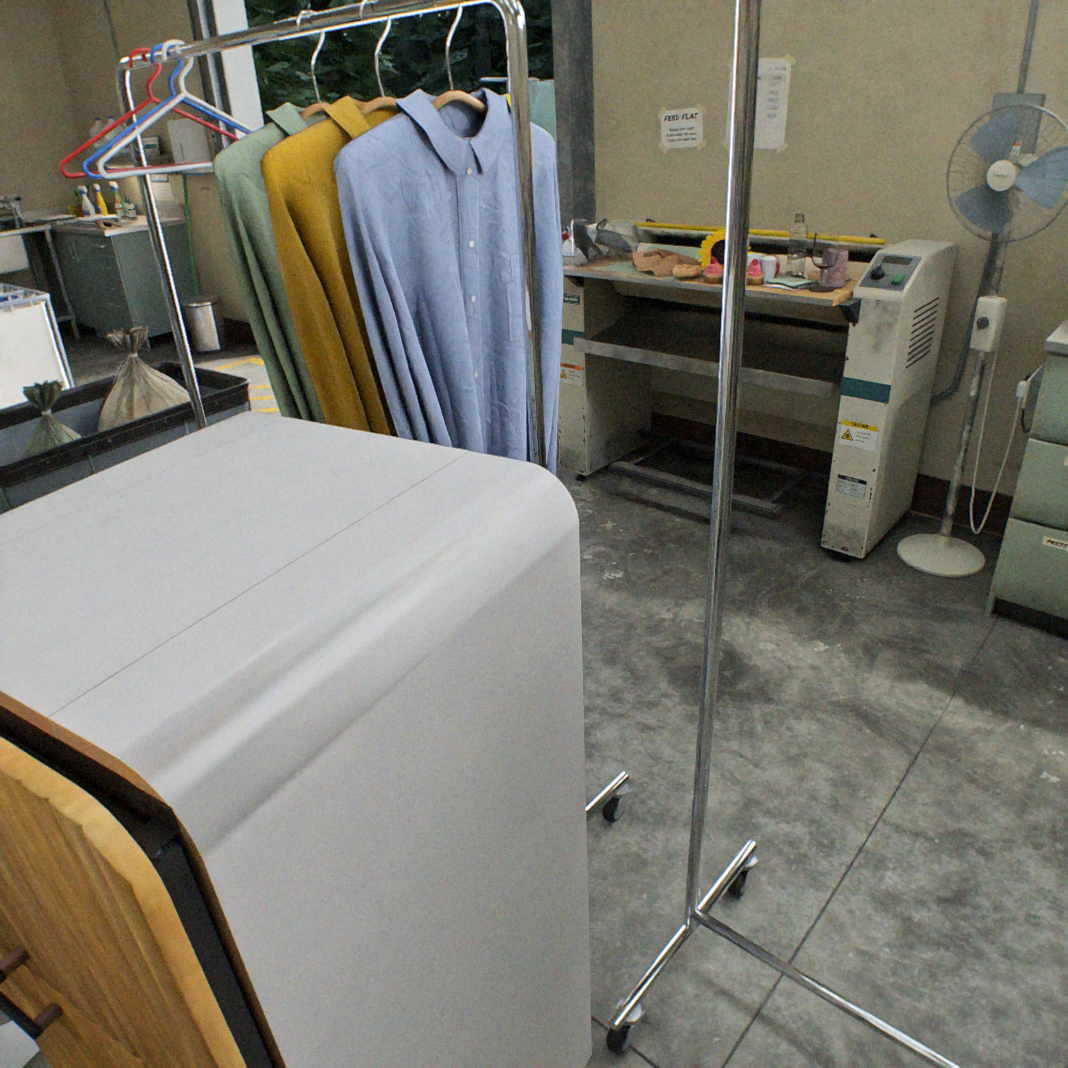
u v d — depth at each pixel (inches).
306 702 22.07
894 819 70.09
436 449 35.58
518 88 39.08
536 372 46.06
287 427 39.05
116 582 26.47
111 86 228.52
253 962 21.41
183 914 19.16
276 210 42.72
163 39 201.94
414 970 29.39
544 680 34.15
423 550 27.68
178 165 61.69
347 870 24.43
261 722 21.01
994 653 90.06
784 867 66.33
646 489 132.52
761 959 53.24
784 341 111.71
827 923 61.44
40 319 139.16
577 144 131.84
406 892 27.76
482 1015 35.79
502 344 49.44
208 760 19.72
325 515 30.23
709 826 70.62
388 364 43.07
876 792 72.98
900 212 105.90
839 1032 53.85
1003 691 84.25
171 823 18.83
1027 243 97.46
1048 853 65.71
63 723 20.19
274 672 22.11
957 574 104.19
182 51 56.15
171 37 199.27
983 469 111.91
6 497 82.73
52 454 84.66
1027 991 55.33
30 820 19.29
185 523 30.18
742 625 97.43
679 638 95.69
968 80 94.56
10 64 233.69
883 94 101.41
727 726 81.89
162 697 21.00
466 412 47.55
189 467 35.12
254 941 21.29
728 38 111.36
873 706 83.37
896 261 93.27
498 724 31.27
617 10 120.34
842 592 102.77
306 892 22.86
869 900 63.01
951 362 109.20
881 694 84.97
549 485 32.95
